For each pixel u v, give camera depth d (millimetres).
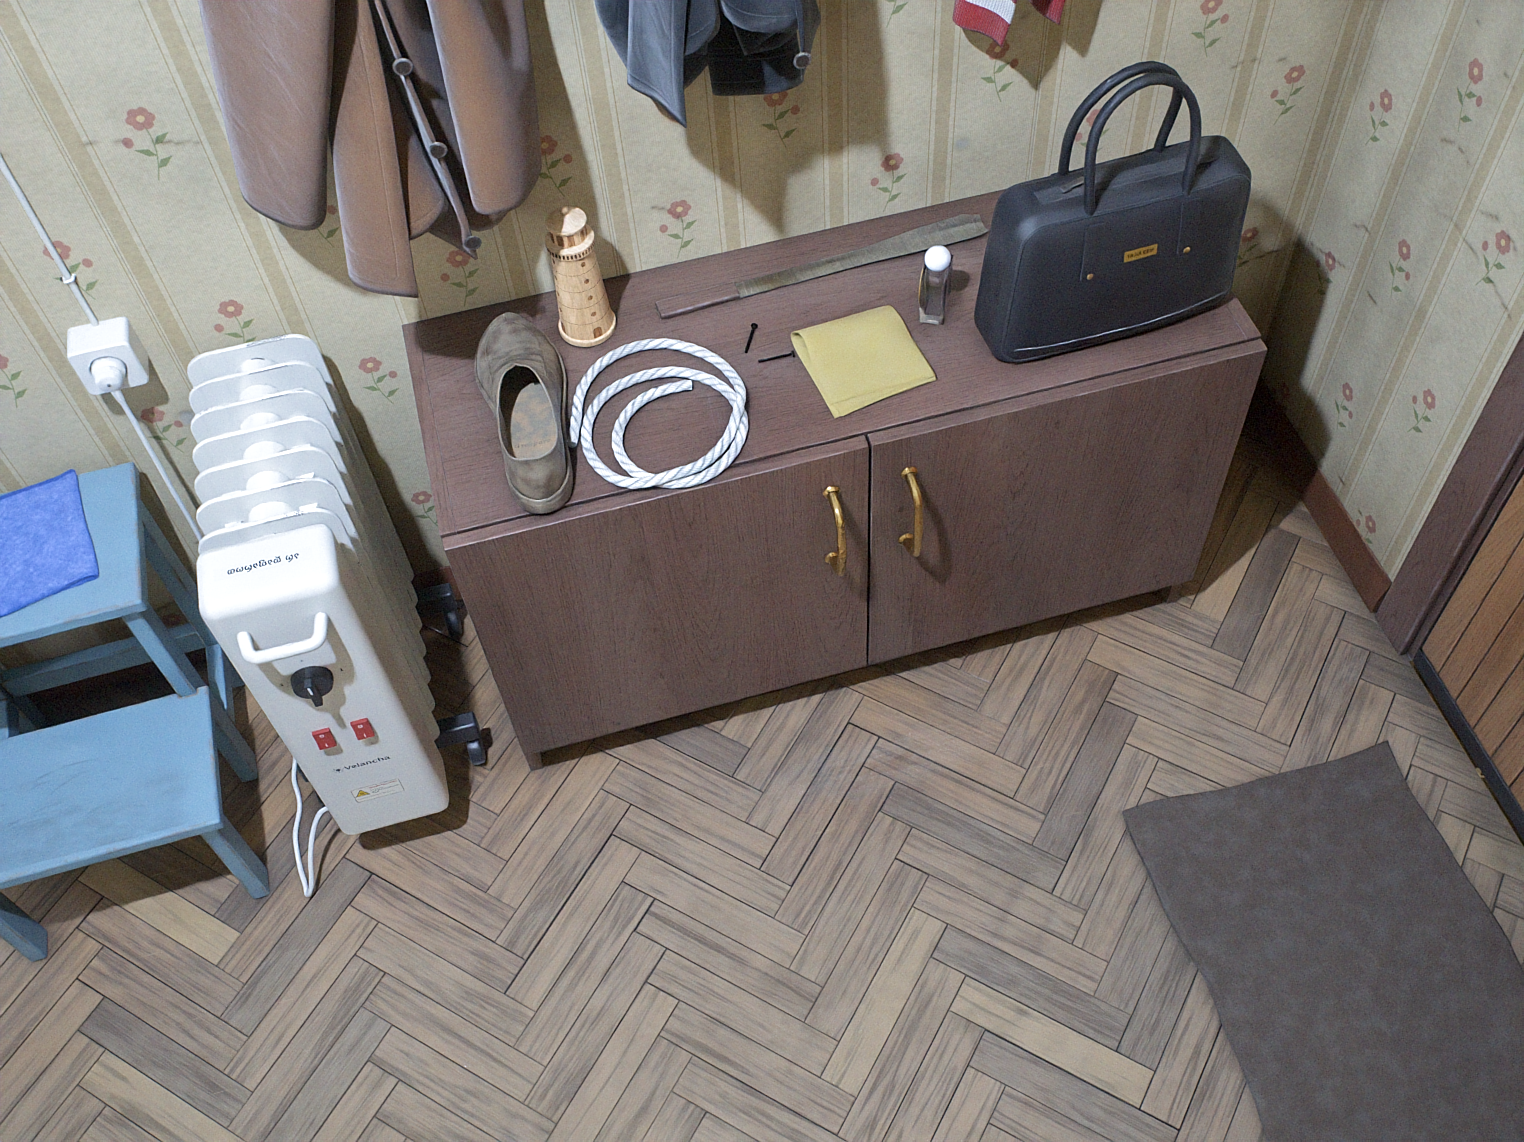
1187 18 1740
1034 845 1956
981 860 1949
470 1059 1826
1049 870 1935
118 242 1588
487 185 1447
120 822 1770
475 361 1729
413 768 1803
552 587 1695
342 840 2003
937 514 1788
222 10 1304
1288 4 1764
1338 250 2010
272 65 1320
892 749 2047
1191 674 2094
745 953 1888
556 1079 1808
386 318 1772
